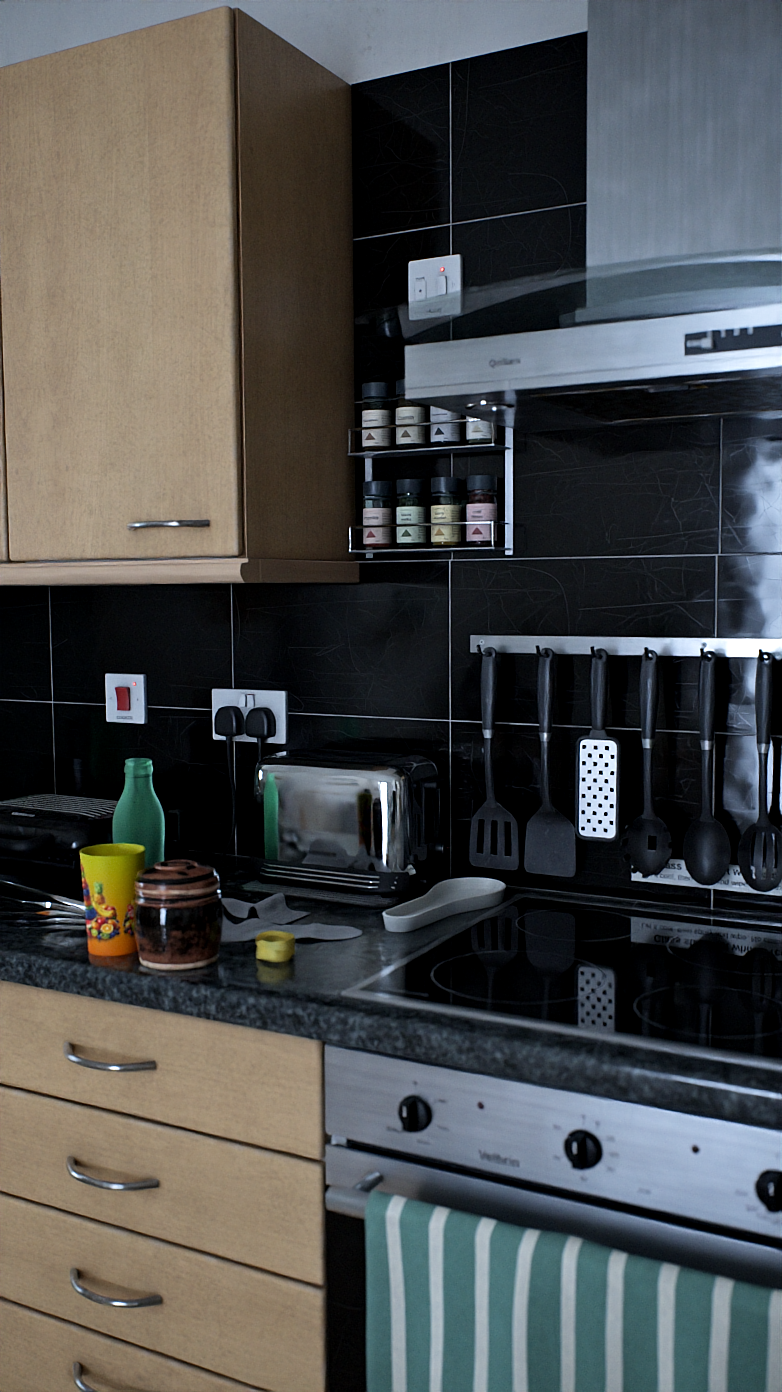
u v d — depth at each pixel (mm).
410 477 1927
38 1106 1597
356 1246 1384
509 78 1804
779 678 1689
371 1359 1298
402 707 1964
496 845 1906
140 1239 1534
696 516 1725
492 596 1878
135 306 1758
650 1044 1234
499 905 1773
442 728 1934
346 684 2009
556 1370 1203
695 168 1461
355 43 1926
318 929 1649
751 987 1403
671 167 1474
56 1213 1599
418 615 1938
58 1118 1582
